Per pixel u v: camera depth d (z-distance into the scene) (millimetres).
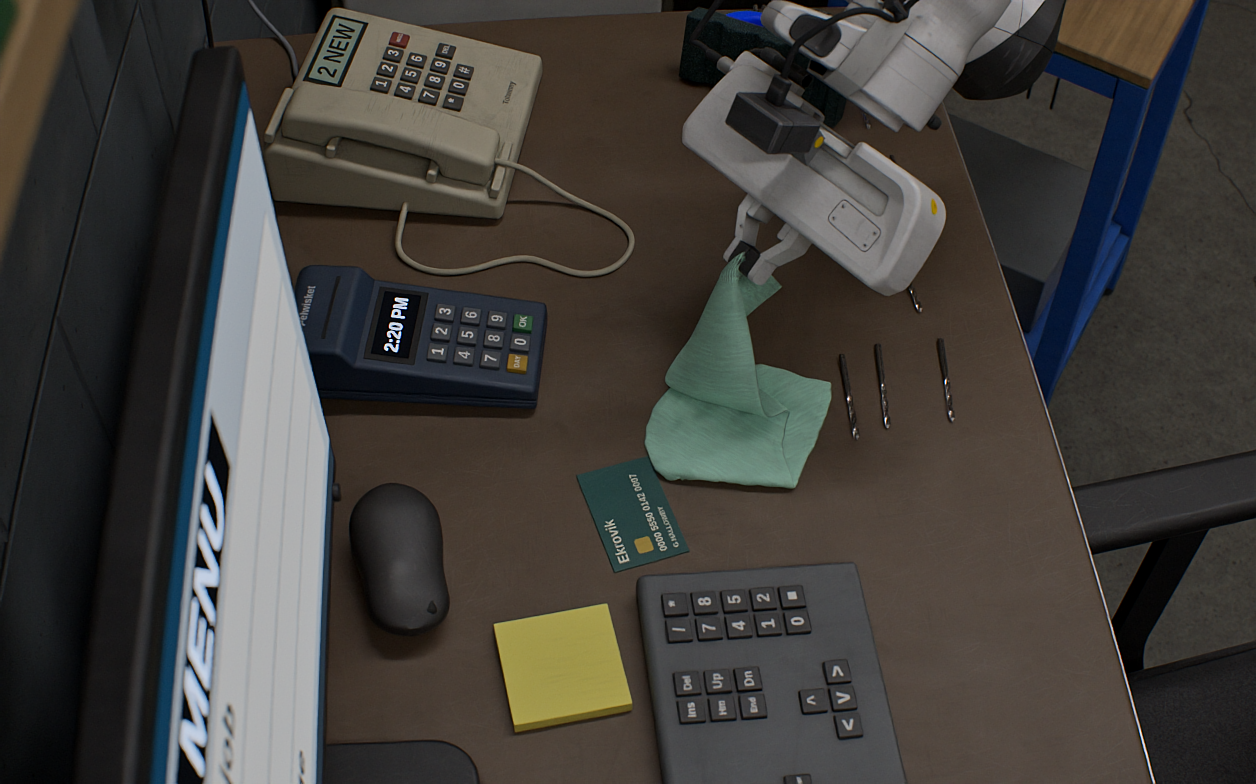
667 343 1117
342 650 947
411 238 1188
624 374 1098
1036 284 1860
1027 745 903
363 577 948
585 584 982
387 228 1196
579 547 1000
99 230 1172
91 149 1154
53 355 1041
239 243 640
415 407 1077
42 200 1027
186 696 493
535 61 1296
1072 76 1529
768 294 1050
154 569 477
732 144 997
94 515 1118
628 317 1134
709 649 929
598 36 1360
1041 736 907
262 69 1333
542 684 922
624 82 1316
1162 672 1266
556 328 1126
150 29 1349
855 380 1095
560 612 956
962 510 1020
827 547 1001
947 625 961
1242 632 1800
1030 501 1025
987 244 1189
